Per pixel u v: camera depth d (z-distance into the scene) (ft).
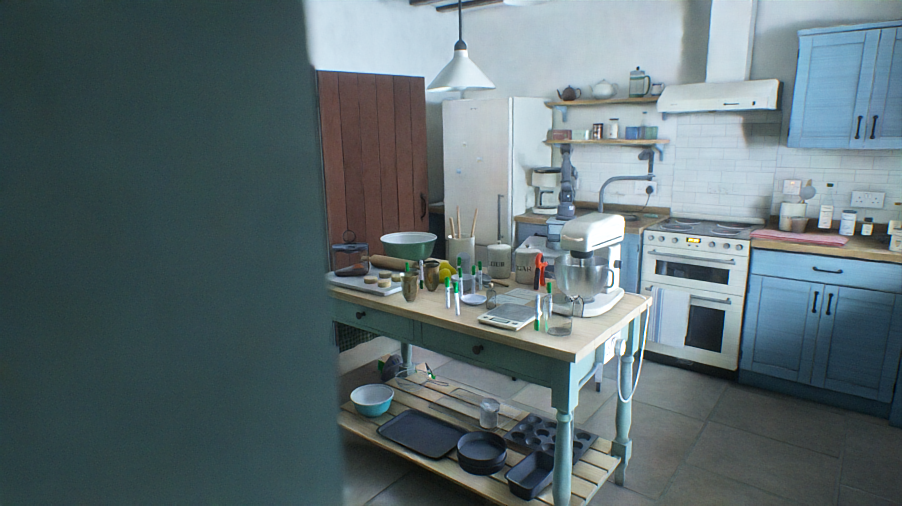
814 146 9.884
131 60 0.924
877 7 9.782
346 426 8.477
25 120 0.821
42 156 0.843
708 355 10.937
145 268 0.986
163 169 0.988
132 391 0.995
